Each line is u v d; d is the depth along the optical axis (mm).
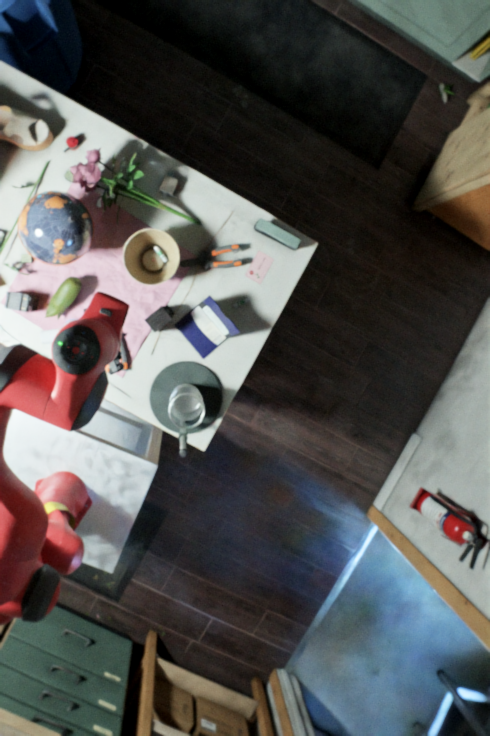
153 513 2468
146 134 2321
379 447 2539
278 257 1538
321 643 2606
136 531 2468
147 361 1531
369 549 2582
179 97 2319
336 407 2503
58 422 746
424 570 1941
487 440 2008
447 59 2287
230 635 2559
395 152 2423
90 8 2251
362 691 2652
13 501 752
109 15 2260
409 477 2396
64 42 1956
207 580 2524
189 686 2361
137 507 1549
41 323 1496
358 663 2634
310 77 2356
